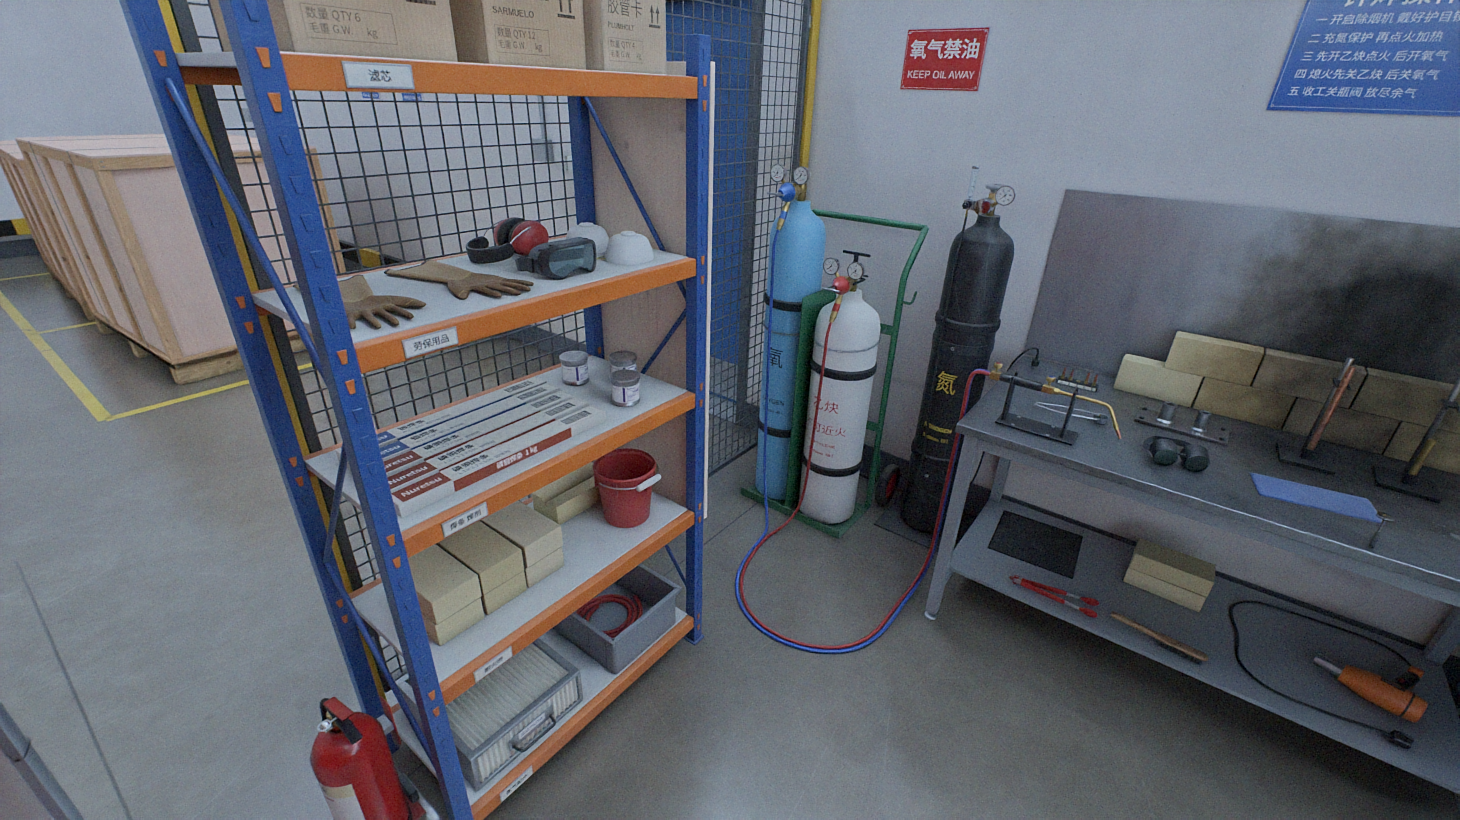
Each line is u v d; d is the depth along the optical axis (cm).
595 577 163.7
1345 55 170.0
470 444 138.0
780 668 206.4
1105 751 183.4
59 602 222.7
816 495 268.8
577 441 146.6
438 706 131.4
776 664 207.8
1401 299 178.6
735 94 308.9
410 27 95.8
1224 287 202.0
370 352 99.0
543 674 174.6
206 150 100.9
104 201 343.5
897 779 174.0
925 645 216.9
